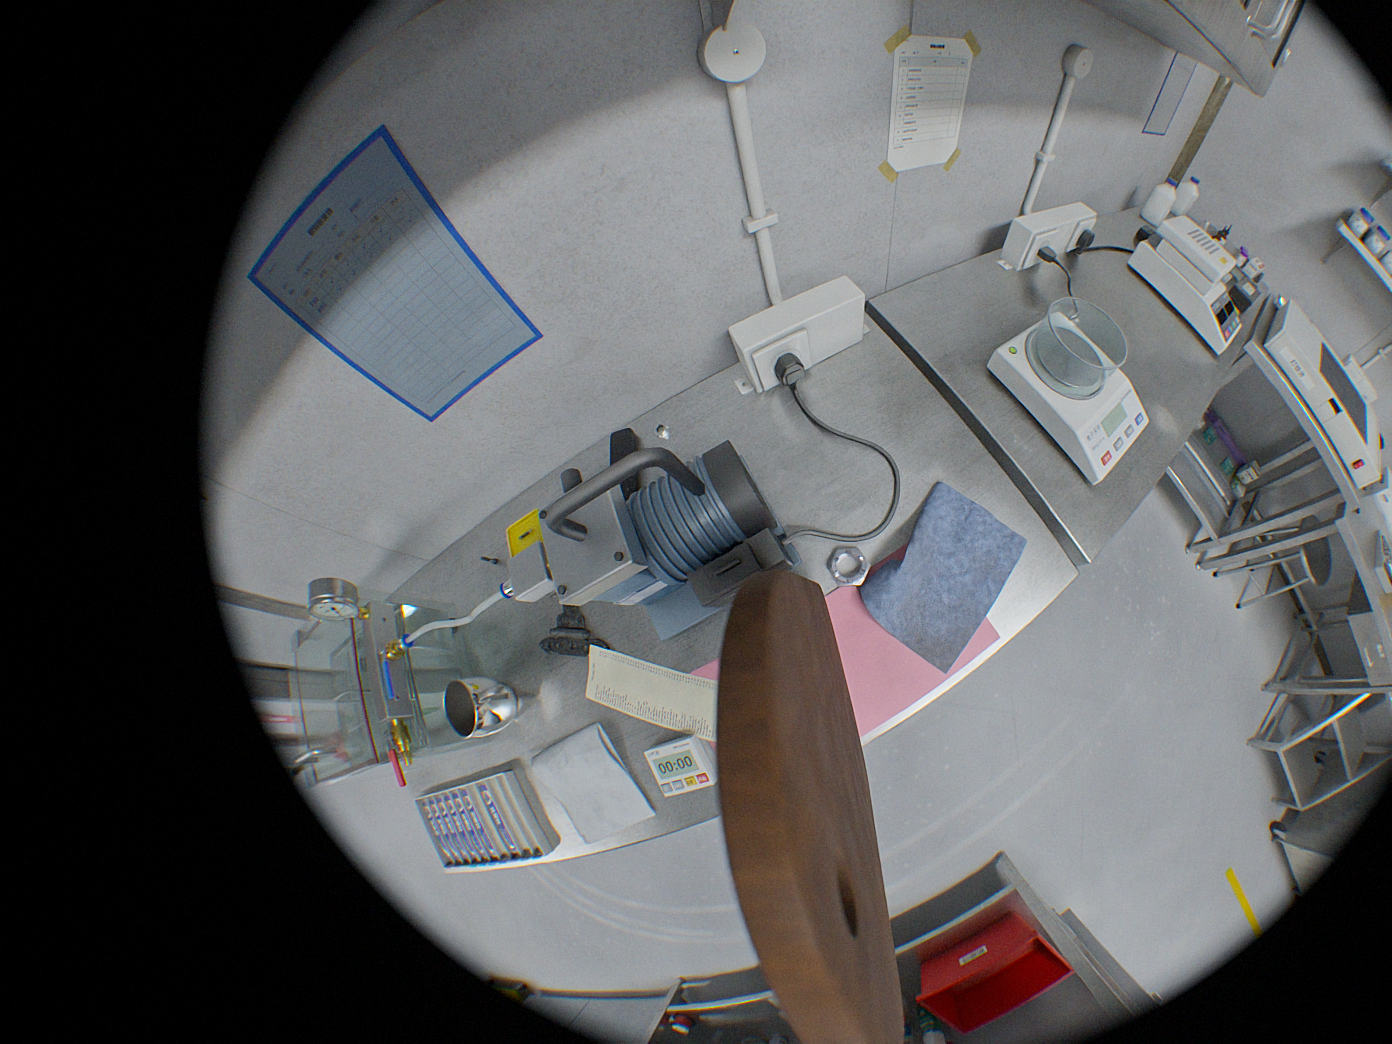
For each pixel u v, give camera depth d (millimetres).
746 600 101
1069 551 466
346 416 212
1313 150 372
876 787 888
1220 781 687
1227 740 771
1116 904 519
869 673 384
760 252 469
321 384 166
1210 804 647
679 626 391
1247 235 782
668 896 639
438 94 110
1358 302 462
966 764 910
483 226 230
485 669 352
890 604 394
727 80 246
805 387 557
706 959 496
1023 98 435
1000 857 717
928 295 645
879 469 499
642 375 536
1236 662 924
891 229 582
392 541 366
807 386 558
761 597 102
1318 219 486
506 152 195
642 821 285
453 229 207
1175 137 718
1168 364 588
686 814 297
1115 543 1218
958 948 439
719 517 343
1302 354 521
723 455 363
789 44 255
